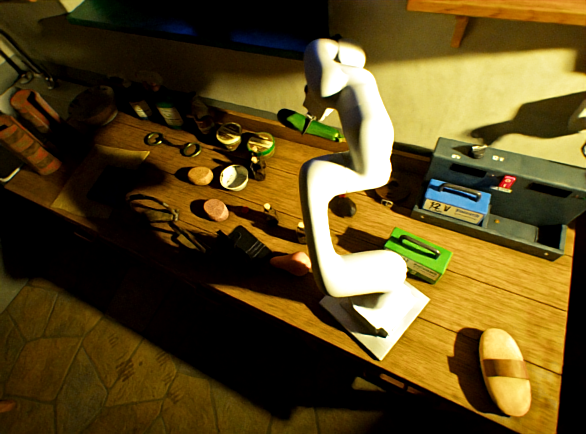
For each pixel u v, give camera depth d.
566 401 1.351
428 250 0.797
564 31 0.578
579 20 0.413
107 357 1.759
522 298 0.795
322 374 1.547
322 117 0.774
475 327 0.780
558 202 0.768
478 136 0.842
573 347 1.438
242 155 1.178
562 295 0.784
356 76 0.578
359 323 0.815
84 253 2.128
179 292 1.880
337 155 0.599
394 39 0.725
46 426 1.635
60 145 1.333
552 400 0.688
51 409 1.672
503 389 0.669
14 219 1.909
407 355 0.774
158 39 1.078
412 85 0.802
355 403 1.468
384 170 0.576
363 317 0.758
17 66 1.693
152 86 1.140
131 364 1.719
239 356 1.650
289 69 0.935
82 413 1.637
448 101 0.795
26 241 2.010
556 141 0.759
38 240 2.076
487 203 0.822
